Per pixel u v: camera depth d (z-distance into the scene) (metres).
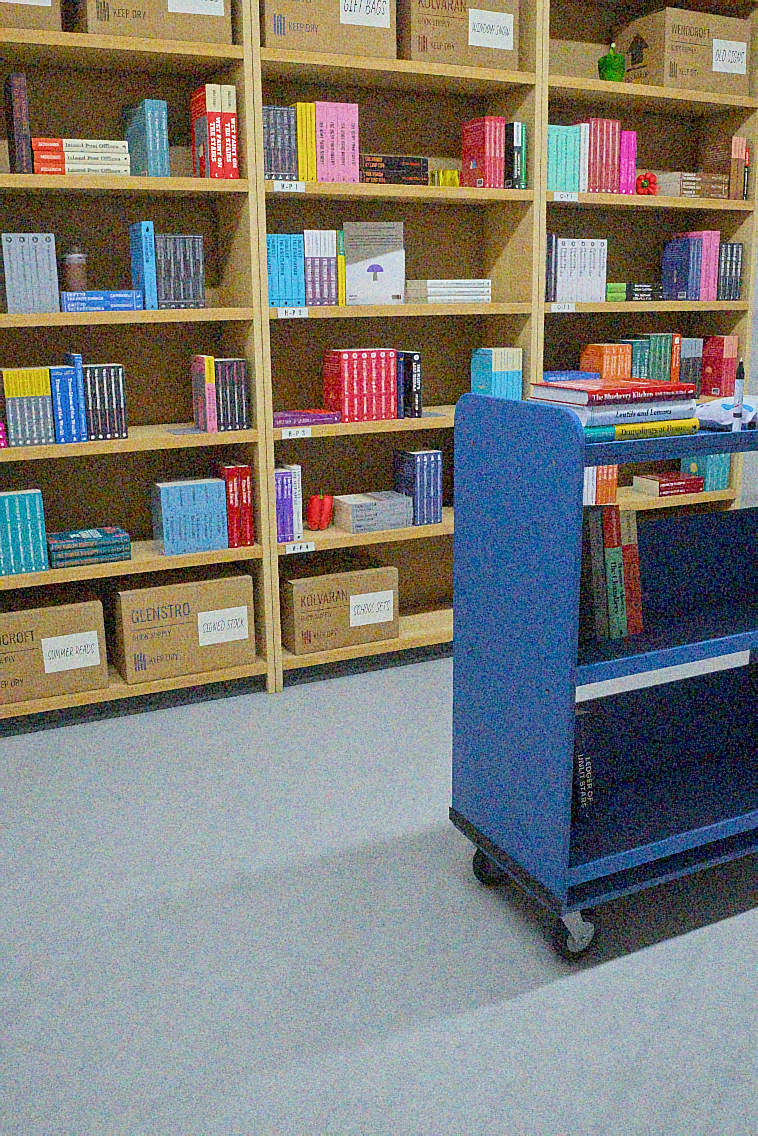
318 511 3.179
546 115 3.111
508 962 1.856
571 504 1.592
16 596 2.944
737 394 1.750
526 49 3.091
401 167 2.973
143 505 3.142
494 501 1.795
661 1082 1.557
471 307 3.144
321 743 2.785
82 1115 1.504
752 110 3.488
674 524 2.137
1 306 2.841
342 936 1.940
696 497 3.710
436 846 2.256
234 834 2.316
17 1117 1.499
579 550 1.602
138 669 2.945
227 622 3.036
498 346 3.440
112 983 1.807
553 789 1.733
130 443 2.784
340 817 2.388
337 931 1.956
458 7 2.937
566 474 1.594
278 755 2.715
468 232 3.415
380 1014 1.724
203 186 2.717
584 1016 1.709
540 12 3.027
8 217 2.798
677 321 3.875
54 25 2.494
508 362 3.270
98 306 2.691
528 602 1.735
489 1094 1.542
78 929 1.965
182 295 2.780
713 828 1.893
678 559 2.146
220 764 2.666
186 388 3.120
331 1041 1.660
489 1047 1.642
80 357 2.698
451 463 3.581
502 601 1.810
